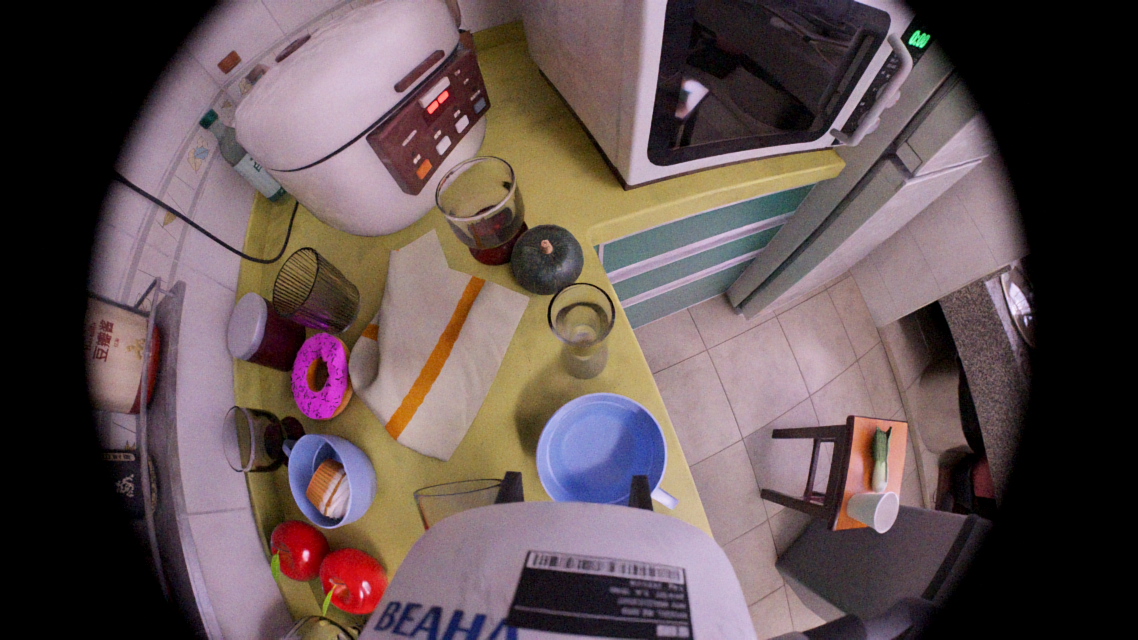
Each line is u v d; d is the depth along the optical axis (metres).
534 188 0.392
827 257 0.547
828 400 0.959
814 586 0.556
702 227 0.514
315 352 0.323
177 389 0.205
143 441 0.105
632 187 0.375
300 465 0.272
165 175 0.201
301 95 0.168
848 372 0.975
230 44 0.235
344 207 0.304
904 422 0.515
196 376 0.242
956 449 0.613
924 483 0.743
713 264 0.716
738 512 0.896
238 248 0.369
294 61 0.180
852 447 0.526
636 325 0.984
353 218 0.327
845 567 0.517
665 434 0.302
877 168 0.331
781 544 0.833
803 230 0.592
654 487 0.233
